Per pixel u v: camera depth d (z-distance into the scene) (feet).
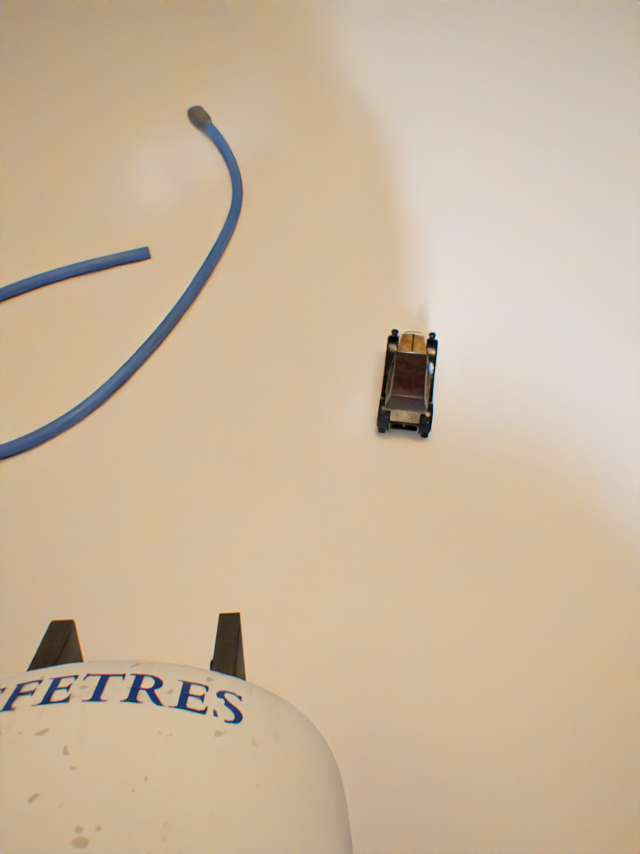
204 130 1.453
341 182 1.321
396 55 1.599
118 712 0.290
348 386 1.023
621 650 0.777
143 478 0.946
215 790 0.266
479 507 0.893
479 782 0.707
